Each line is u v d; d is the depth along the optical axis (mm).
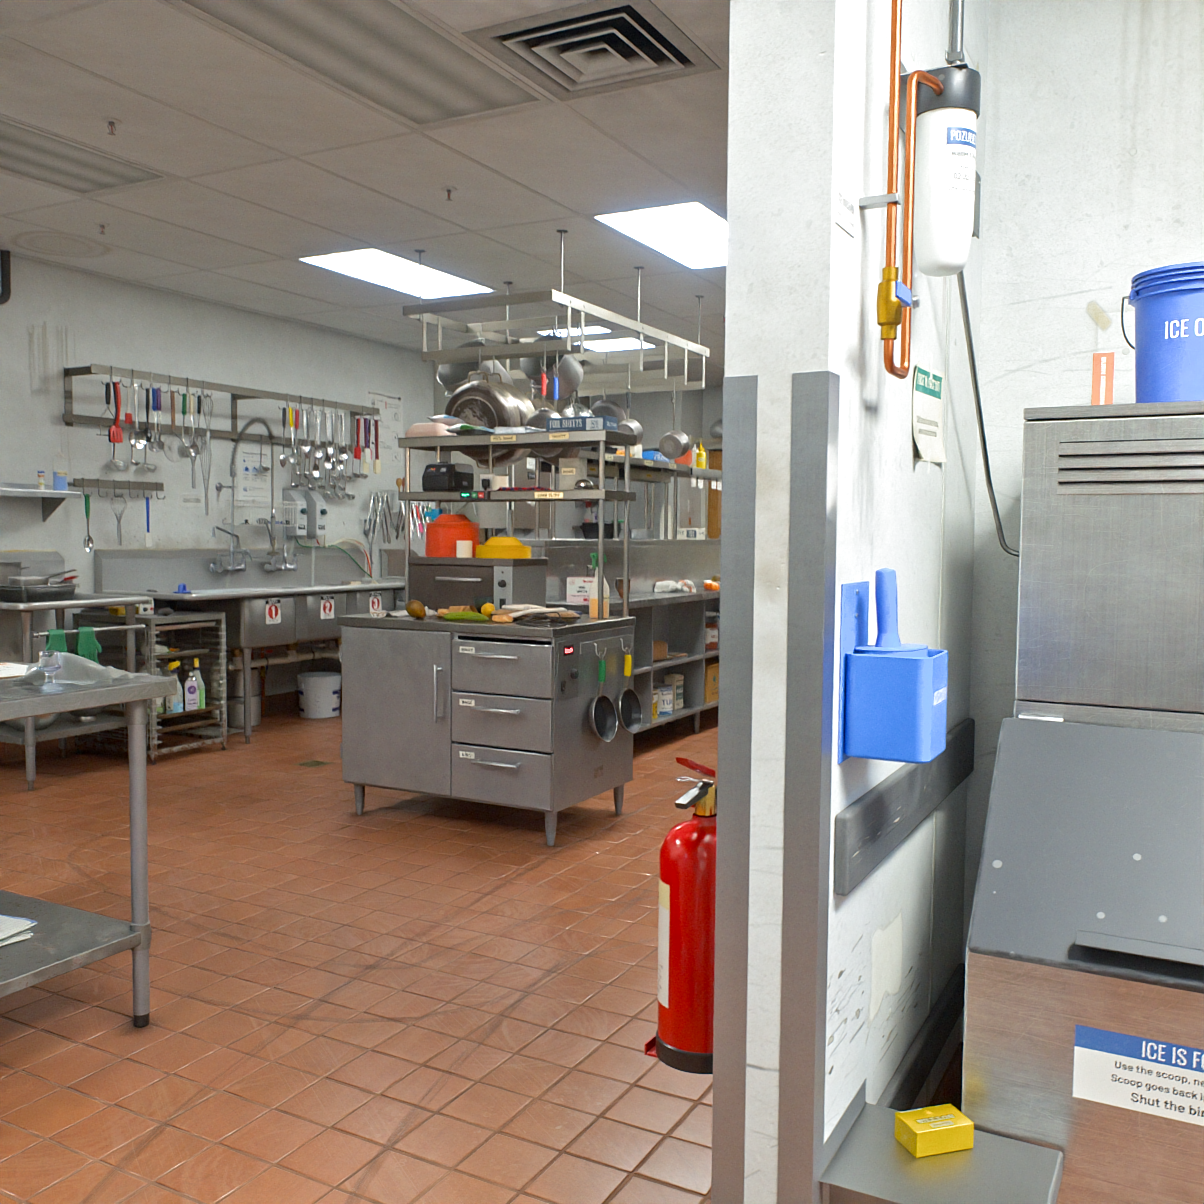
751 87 1543
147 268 6315
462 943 3492
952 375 2224
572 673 4583
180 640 6869
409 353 9043
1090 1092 1665
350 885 4058
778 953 1585
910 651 1590
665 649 6813
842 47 1515
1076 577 1900
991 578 2478
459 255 5954
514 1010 3006
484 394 5651
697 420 11122
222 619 6465
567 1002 3065
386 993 3110
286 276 6482
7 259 5930
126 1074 2635
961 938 2529
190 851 4464
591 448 6335
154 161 4475
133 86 3717
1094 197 2344
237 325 7447
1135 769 1796
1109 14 2314
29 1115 2447
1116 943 1605
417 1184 2204
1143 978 1597
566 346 5501
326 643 8042
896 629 1630
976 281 2408
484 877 4166
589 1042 2824
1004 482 2455
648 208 5054
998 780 1867
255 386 7605
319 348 8134
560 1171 2250
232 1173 2233
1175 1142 1614
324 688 7630
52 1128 2396
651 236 5545
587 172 4564
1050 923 1689
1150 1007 1621
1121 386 2337
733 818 1606
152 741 6072
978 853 2519
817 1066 1577
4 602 5402
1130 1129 1641
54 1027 2878
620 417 7057
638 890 4026
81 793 5423
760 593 1572
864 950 1786
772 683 1570
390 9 3157
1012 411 2440
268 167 4536
